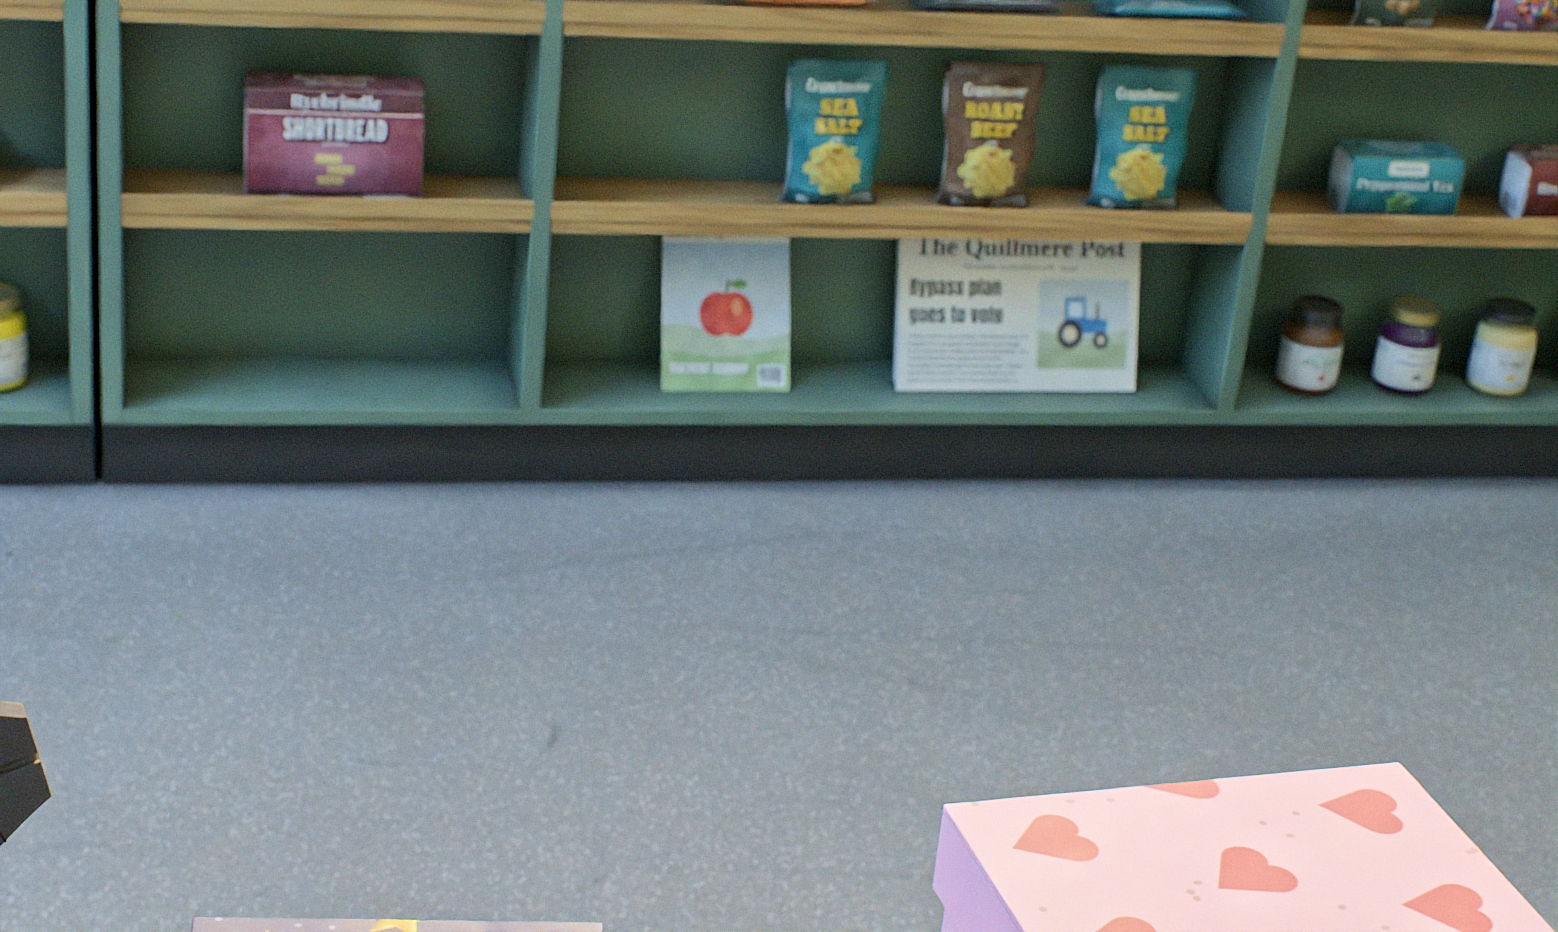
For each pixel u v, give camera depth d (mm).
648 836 2501
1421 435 3330
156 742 2569
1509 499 3325
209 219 2884
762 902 2423
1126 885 696
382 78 2947
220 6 2788
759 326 3147
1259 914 689
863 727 2708
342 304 3102
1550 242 3206
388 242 3080
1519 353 3305
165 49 2938
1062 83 3153
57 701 2618
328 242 3067
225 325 3086
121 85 2876
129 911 2328
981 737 2711
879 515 3133
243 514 2996
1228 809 733
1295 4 3012
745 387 3145
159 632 2751
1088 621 2948
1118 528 3158
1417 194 3189
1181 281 3293
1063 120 3173
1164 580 3051
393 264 3093
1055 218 3069
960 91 3062
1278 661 2906
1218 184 3211
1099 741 2724
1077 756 2695
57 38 2911
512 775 2572
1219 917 687
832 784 2608
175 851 2413
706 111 3085
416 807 2509
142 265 3037
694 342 3131
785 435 3165
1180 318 3314
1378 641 2967
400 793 2528
